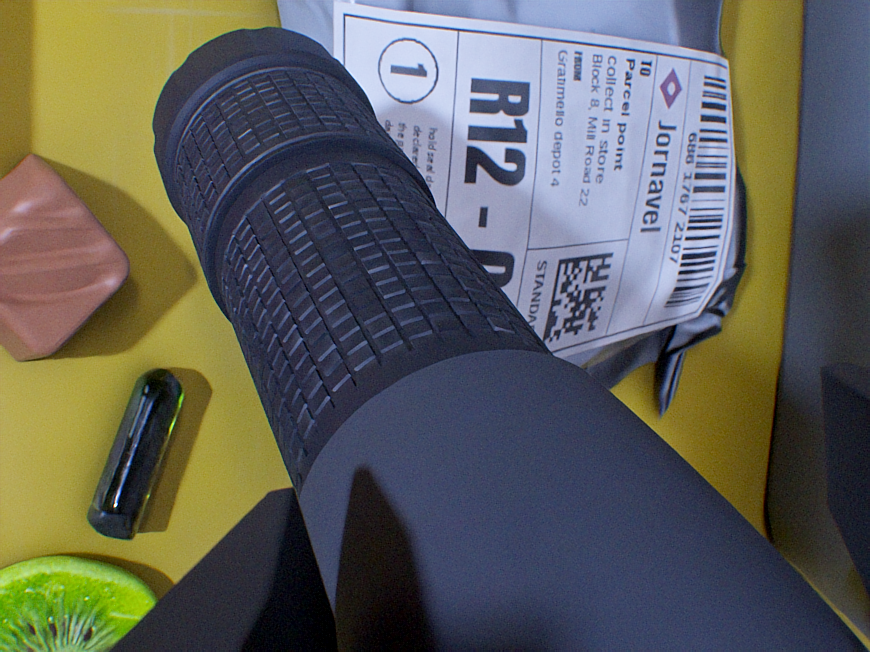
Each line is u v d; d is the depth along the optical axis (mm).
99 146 207
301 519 67
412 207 112
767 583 62
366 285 97
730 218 283
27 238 186
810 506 350
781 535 367
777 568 65
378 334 92
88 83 203
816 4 332
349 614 72
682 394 334
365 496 76
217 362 232
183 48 214
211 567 57
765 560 65
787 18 338
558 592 61
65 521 215
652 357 319
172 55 213
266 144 122
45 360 207
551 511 67
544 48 220
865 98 317
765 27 331
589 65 229
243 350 113
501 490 70
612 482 69
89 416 215
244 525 62
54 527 214
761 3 328
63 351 209
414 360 87
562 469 70
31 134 198
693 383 337
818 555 348
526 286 230
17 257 187
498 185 218
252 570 55
